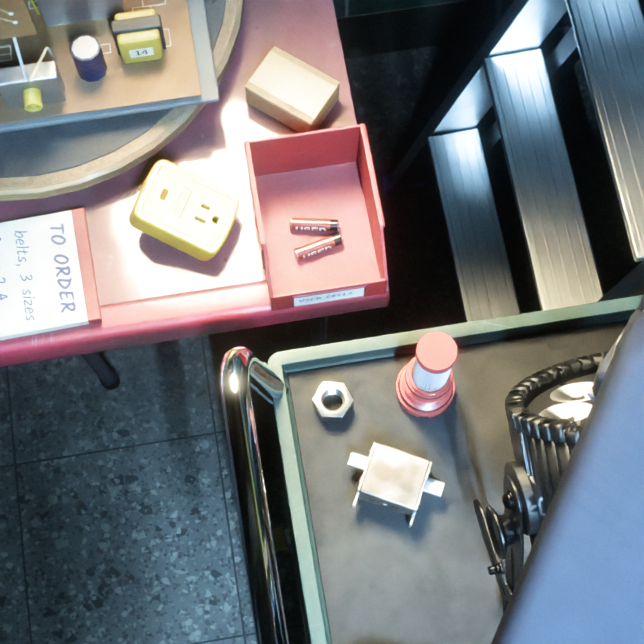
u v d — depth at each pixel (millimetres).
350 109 1123
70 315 1049
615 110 1301
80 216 1078
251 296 1065
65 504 1810
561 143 1521
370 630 993
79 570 1780
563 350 1069
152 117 1080
